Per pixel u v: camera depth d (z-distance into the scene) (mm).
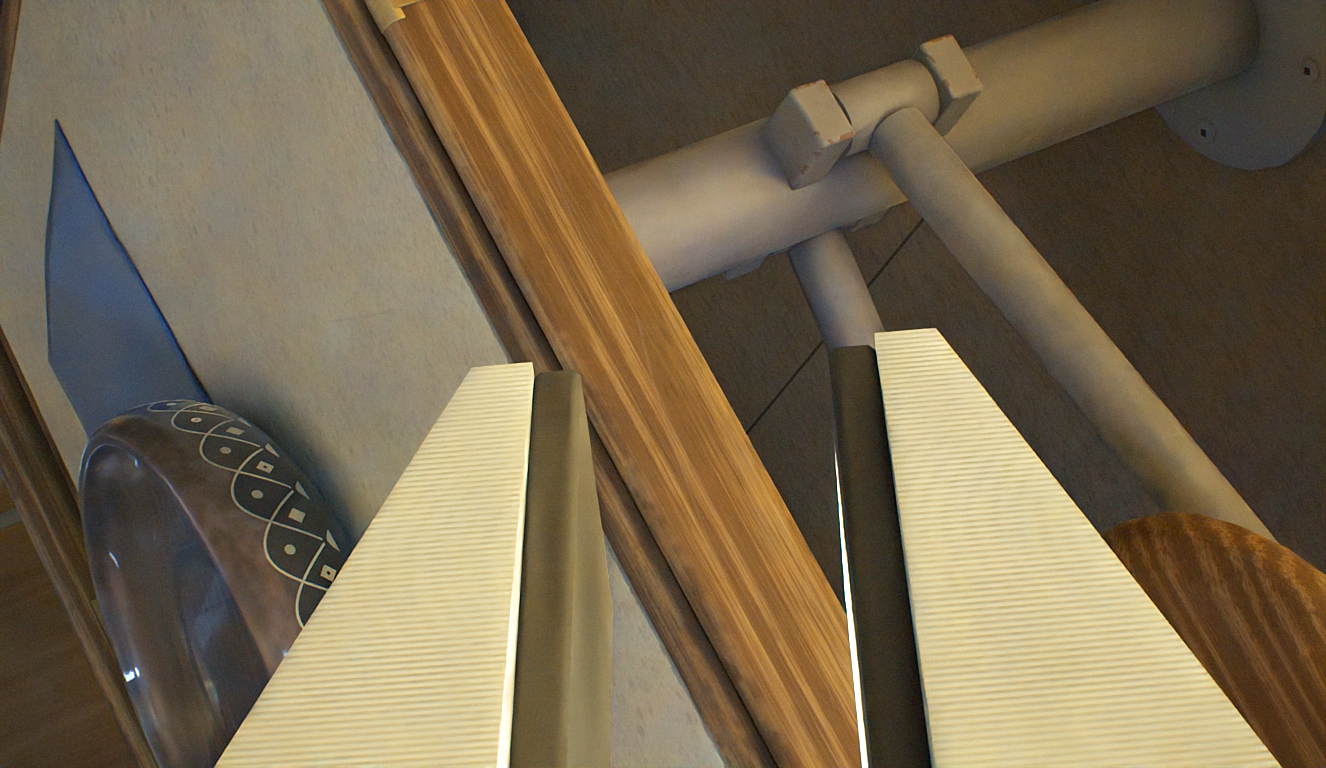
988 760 81
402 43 988
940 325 2091
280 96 1095
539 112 993
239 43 1117
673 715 964
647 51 2352
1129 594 88
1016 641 86
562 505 98
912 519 93
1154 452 1322
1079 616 87
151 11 1204
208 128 1189
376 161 1028
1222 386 1806
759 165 1447
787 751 912
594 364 953
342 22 1011
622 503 948
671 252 1417
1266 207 1702
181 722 1394
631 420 948
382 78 997
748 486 952
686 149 1452
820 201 1466
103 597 1381
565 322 957
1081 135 1847
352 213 1069
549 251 968
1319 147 1638
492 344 990
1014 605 88
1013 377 2027
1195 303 1801
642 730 994
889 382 102
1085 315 1368
